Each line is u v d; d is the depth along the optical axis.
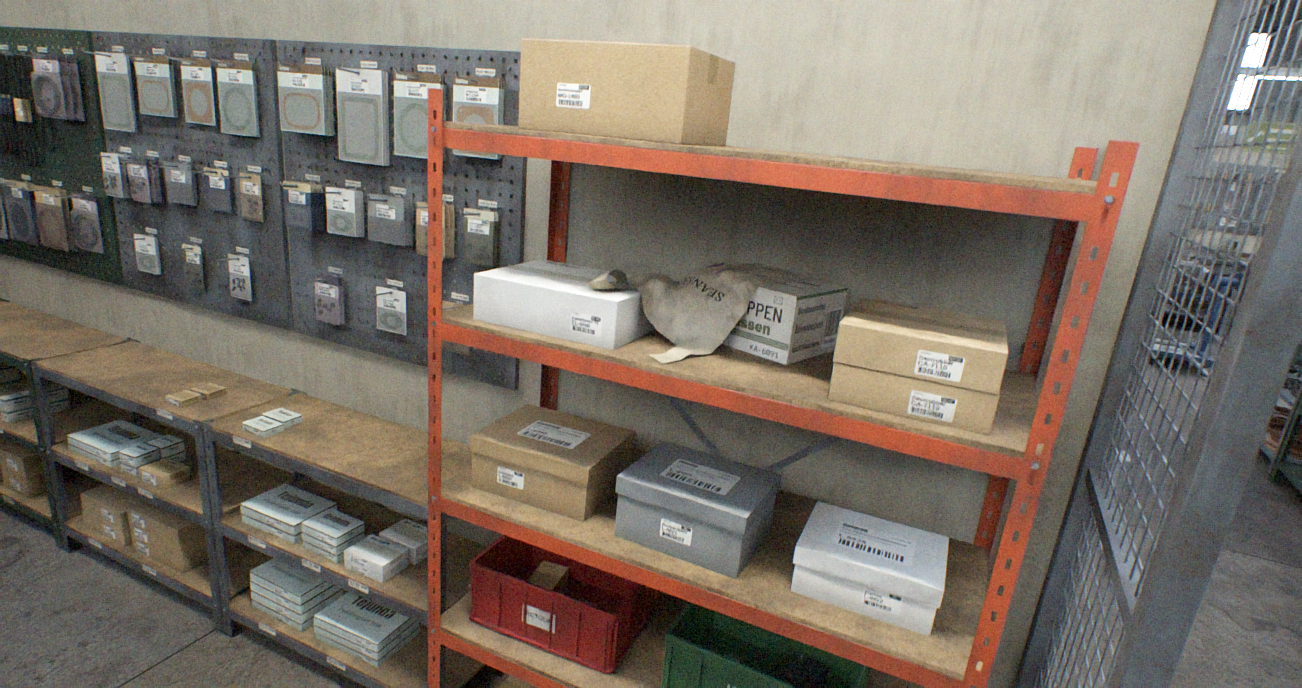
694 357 1.439
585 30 1.793
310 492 2.570
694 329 1.495
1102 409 1.457
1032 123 1.437
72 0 2.603
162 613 2.555
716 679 1.557
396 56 2.030
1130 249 1.417
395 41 2.045
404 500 1.950
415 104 1.990
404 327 2.235
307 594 2.338
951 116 1.495
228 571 2.449
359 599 2.395
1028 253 1.494
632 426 2.009
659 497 1.491
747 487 1.531
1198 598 0.887
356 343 2.367
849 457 1.762
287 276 2.444
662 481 1.523
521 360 2.120
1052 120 1.422
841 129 1.593
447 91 1.985
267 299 2.502
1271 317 0.792
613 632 1.664
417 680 2.198
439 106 1.428
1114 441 1.462
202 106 2.387
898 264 1.608
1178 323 9.232
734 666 1.517
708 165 1.227
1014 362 1.554
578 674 1.683
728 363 1.420
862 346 1.217
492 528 1.643
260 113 2.307
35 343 2.798
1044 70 1.408
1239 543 3.744
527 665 1.699
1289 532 3.913
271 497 2.382
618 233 1.887
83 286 3.004
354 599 2.393
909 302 1.617
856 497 1.778
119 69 2.506
